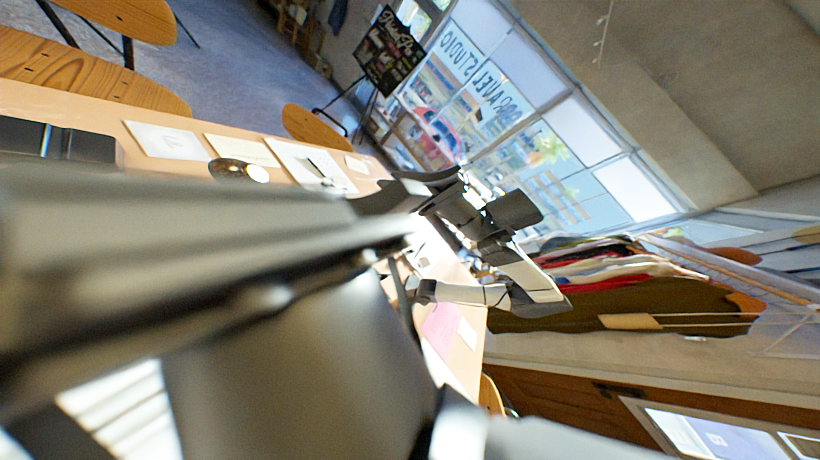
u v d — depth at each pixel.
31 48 0.464
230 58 1.697
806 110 1.329
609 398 0.991
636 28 1.562
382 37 1.554
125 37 0.559
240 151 0.456
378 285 0.058
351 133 2.615
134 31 0.534
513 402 1.530
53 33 0.864
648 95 1.596
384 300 0.055
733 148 1.543
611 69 1.645
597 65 1.678
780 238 1.114
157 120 0.368
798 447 0.731
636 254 1.167
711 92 1.496
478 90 2.342
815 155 1.375
